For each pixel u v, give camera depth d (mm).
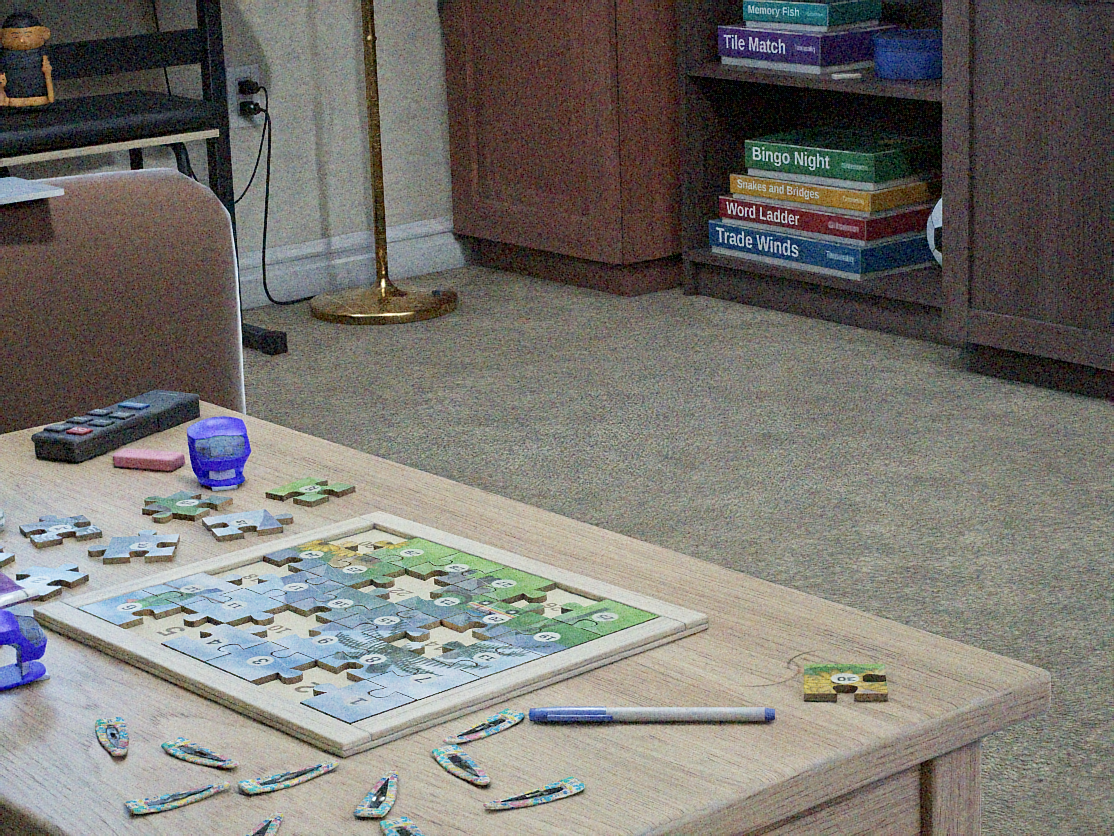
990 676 1514
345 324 4606
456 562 1737
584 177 4705
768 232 4545
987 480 3494
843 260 4402
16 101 4049
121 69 4272
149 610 1666
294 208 4815
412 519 1869
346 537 1818
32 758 1445
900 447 3672
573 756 1418
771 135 4596
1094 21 3712
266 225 4683
